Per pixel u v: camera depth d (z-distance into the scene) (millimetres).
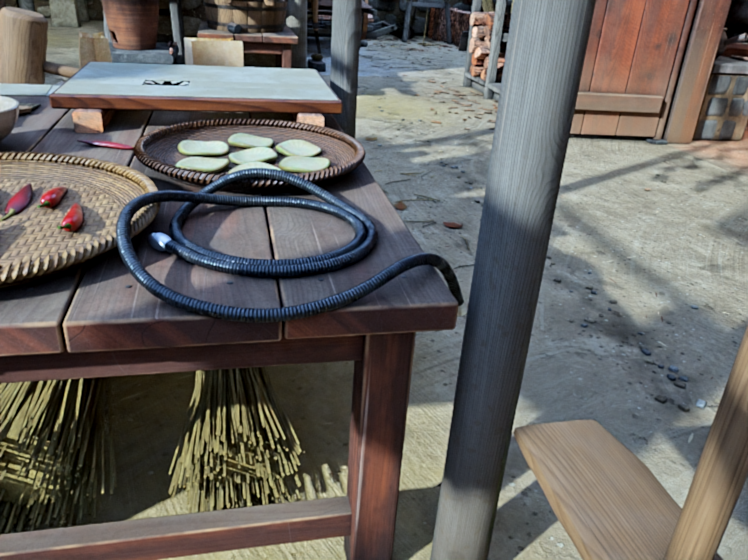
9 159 856
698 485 496
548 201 590
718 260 1868
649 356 1364
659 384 1272
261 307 594
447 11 6531
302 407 1134
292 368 1239
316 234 759
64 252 594
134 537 735
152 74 1294
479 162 2648
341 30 1437
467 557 783
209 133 1087
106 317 560
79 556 728
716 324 1513
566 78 540
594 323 1479
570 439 685
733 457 468
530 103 548
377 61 5138
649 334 1449
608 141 3141
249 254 696
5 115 923
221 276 645
